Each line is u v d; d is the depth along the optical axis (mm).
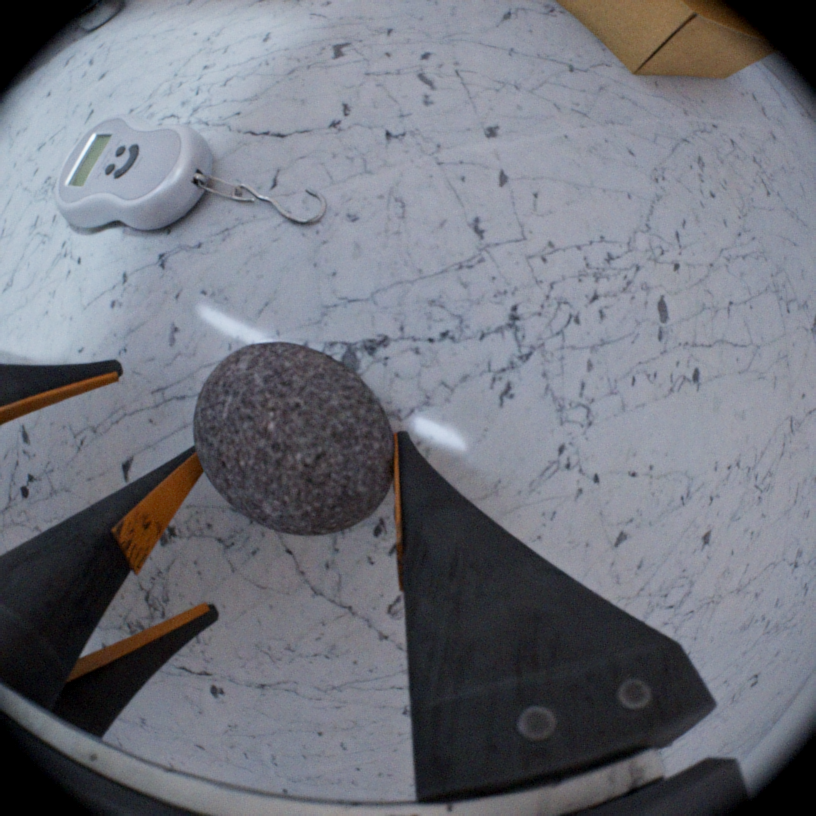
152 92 109
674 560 134
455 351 124
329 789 136
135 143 91
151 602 125
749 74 119
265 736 132
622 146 121
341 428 92
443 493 79
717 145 122
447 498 77
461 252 122
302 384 92
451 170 120
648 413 128
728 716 151
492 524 67
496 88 117
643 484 130
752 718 156
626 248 124
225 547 125
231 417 89
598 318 125
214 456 91
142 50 105
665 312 126
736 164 123
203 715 130
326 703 131
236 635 127
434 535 64
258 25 109
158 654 63
